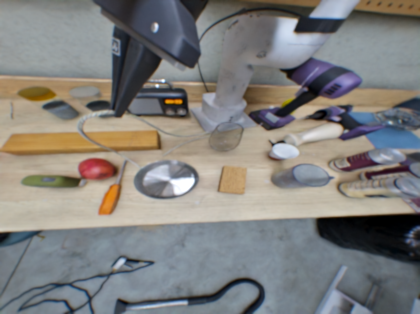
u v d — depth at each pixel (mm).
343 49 378
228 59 265
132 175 349
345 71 251
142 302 818
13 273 857
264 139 448
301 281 917
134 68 120
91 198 312
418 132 517
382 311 860
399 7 285
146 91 371
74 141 354
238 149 418
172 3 80
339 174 390
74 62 390
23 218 282
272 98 528
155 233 1019
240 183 326
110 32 323
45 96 350
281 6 288
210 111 415
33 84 432
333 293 873
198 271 913
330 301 851
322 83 272
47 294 812
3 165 343
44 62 387
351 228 894
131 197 319
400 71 453
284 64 256
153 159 379
